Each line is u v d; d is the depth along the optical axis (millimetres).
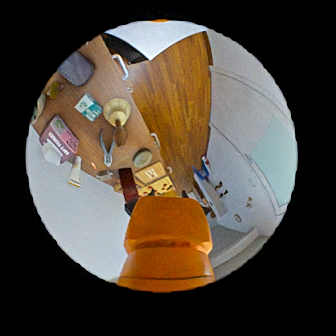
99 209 361
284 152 429
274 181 641
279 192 532
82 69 107
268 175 751
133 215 104
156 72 796
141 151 408
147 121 1231
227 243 1624
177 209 122
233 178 1650
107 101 225
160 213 110
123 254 287
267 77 251
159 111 1185
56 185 198
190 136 1794
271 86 277
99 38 68
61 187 219
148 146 423
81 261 90
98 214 336
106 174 406
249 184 1190
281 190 495
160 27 141
